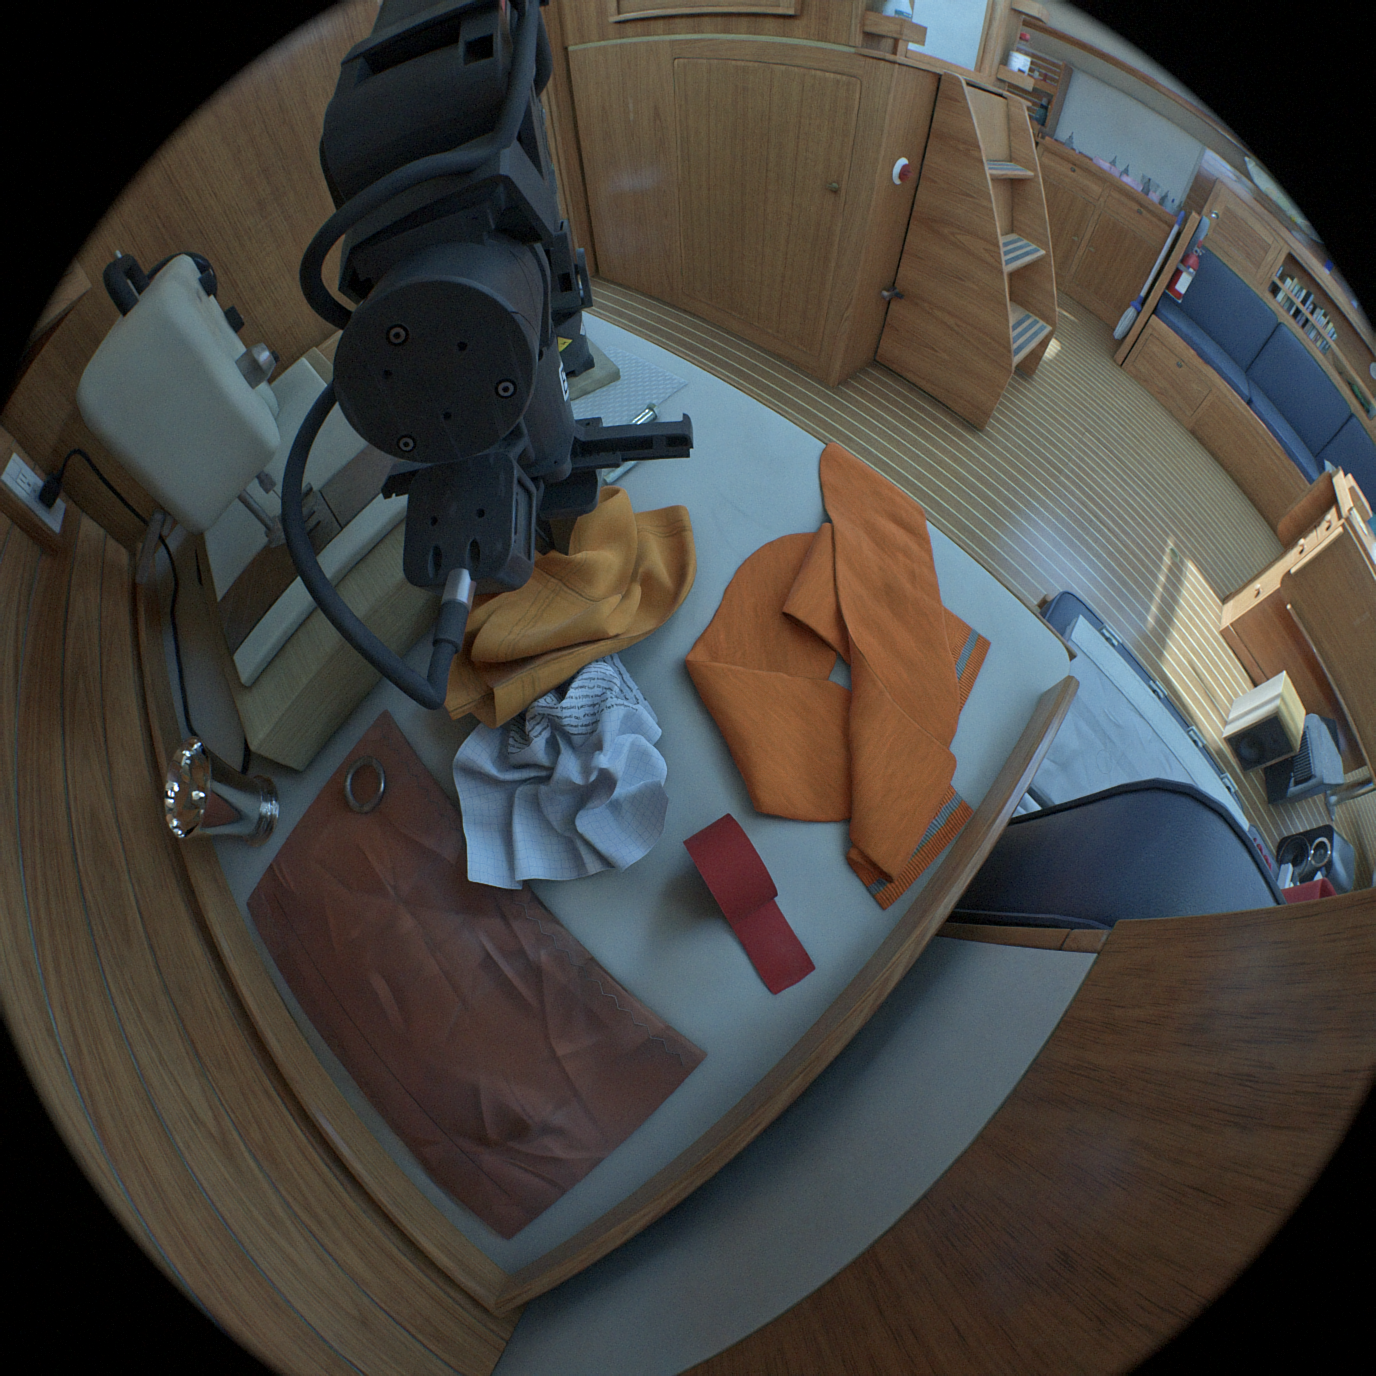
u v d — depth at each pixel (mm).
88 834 166
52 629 183
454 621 158
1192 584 1235
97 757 208
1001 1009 174
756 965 272
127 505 287
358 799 295
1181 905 143
